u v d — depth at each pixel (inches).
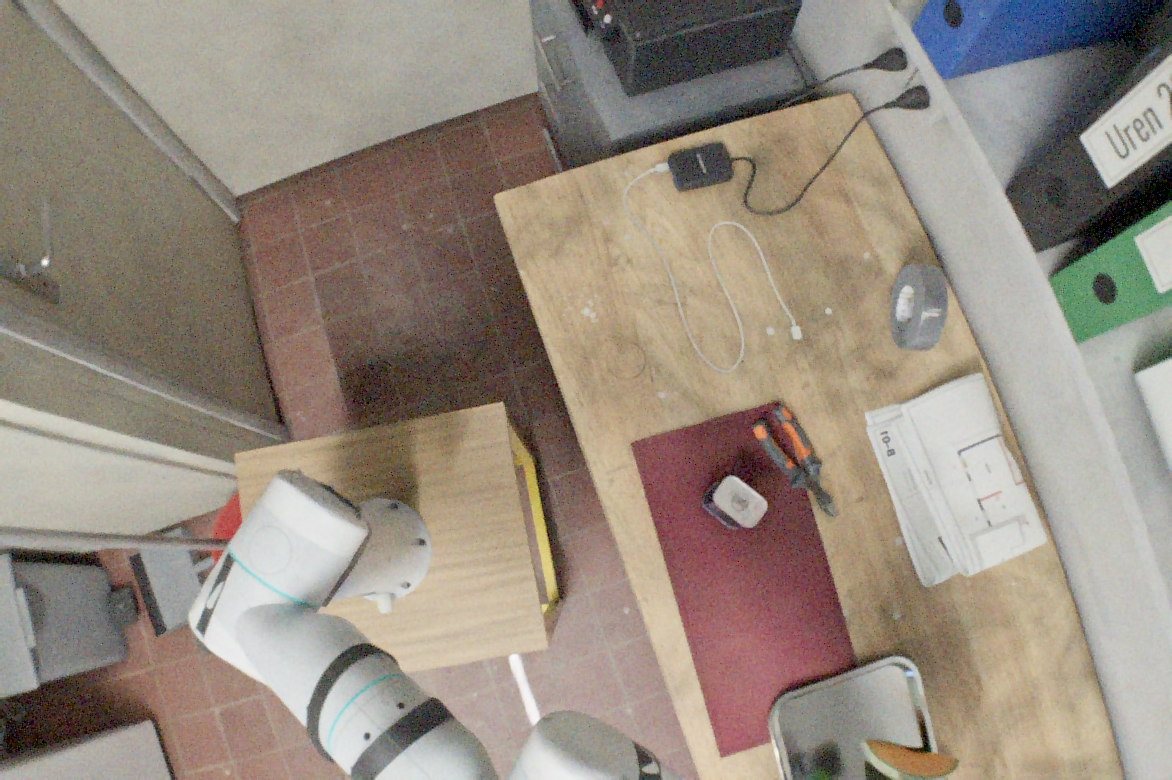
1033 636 41.69
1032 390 41.88
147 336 51.12
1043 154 24.13
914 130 44.96
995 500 40.69
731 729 40.81
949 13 22.64
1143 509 21.35
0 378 32.00
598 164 48.52
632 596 71.52
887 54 40.07
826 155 48.66
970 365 45.47
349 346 77.06
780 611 42.24
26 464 40.85
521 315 77.60
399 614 42.66
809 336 45.93
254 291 78.52
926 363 45.51
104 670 69.67
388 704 23.16
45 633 57.56
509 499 44.08
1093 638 41.36
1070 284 21.91
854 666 41.46
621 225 47.57
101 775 55.64
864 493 43.81
